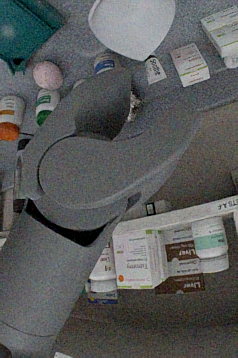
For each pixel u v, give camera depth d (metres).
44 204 0.117
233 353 0.212
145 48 0.323
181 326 0.370
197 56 0.364
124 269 0.292
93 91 0.133
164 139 0.117
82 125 0.140
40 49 0.362
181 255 0.353
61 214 0.115
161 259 0.314
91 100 0.133
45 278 0.100
